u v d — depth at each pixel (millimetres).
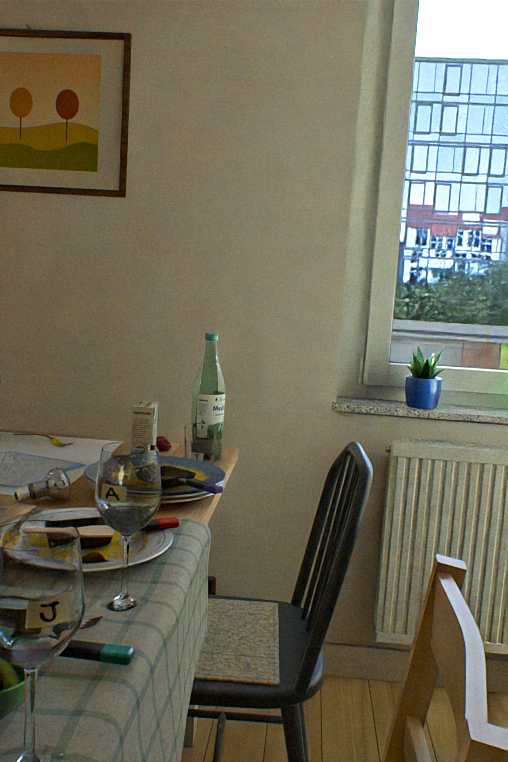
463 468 1926
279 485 2088
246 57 1952
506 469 1920
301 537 2101
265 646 1378
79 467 1486
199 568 1081
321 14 1922
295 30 1933
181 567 985
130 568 977
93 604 861
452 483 1937
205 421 1594
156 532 1073
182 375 2074
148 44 1971
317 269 2004
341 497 1430
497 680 2088
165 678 805
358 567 2096
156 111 1991
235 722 1869
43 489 1239
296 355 2038
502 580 1953
